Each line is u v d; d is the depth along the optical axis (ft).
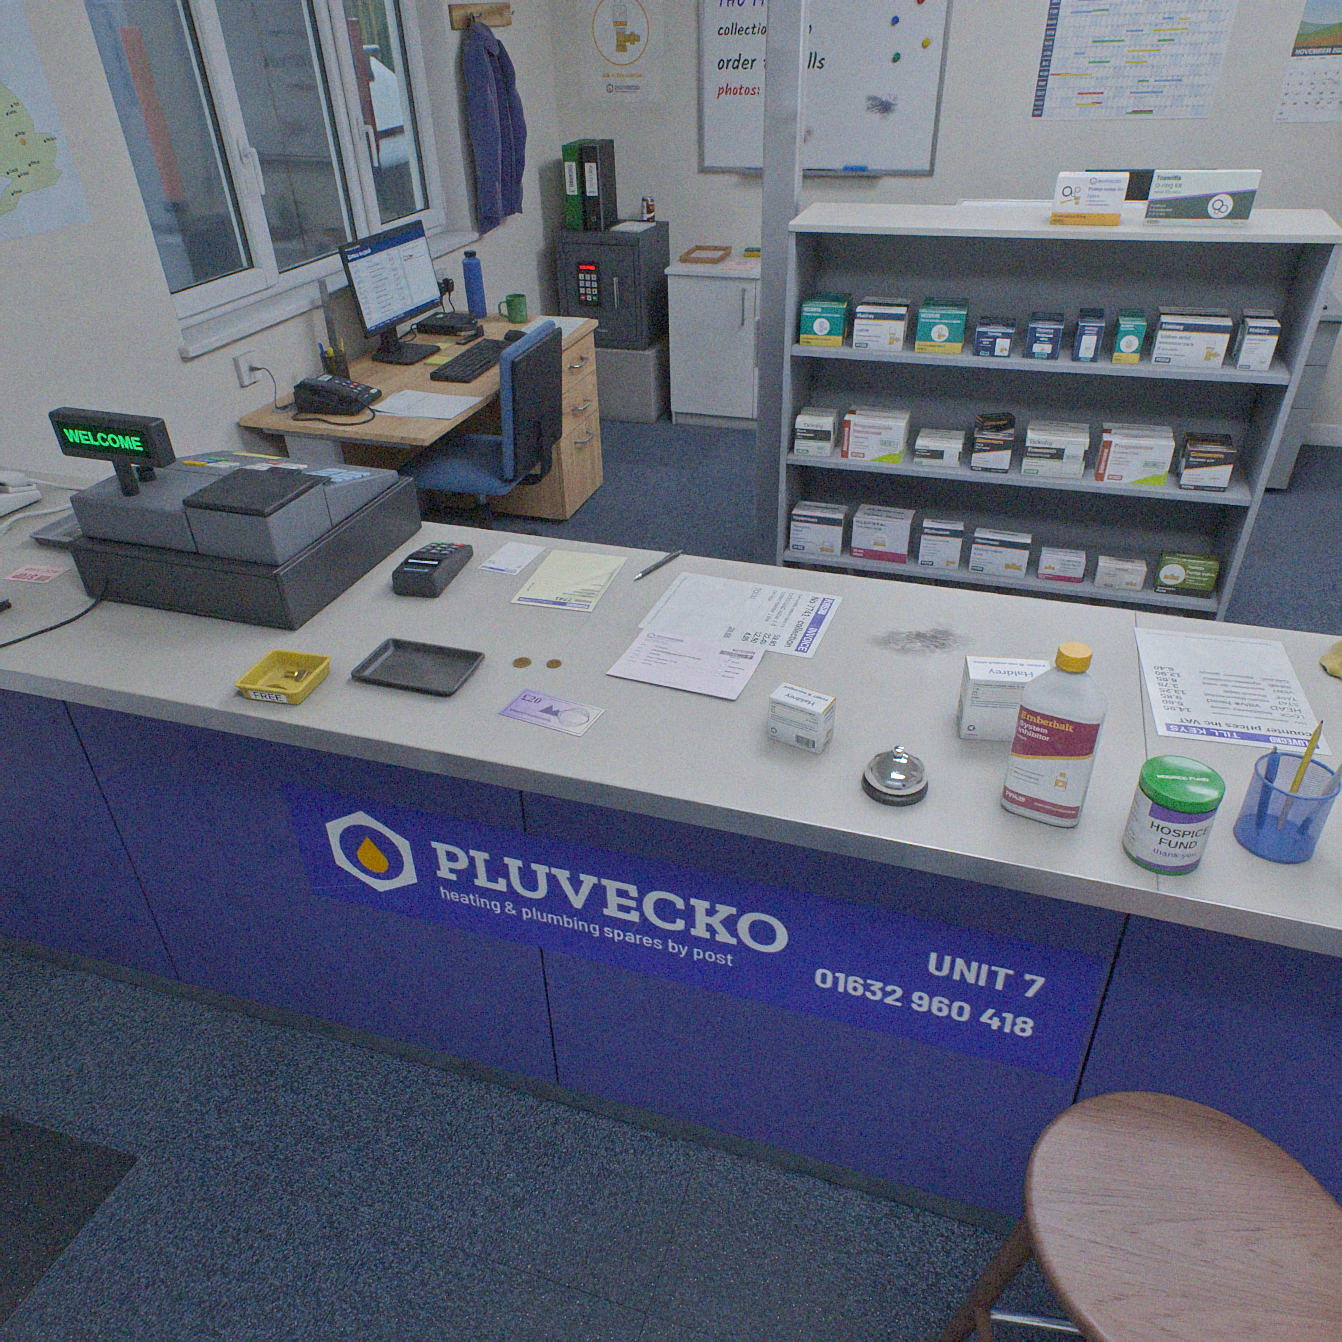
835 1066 5.531
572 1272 5.850
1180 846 3.883
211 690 5.193
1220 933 4.316
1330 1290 3.401
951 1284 5.760
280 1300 5.780
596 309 16.758
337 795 5.644
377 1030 6.776
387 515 6.316
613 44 15.994
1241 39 13.710
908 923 4.829
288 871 6.157
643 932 5.451
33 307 8.584
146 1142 6.591
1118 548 9.968
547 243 17.120
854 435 9.323
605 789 4.518
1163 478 8.722
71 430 5.562
